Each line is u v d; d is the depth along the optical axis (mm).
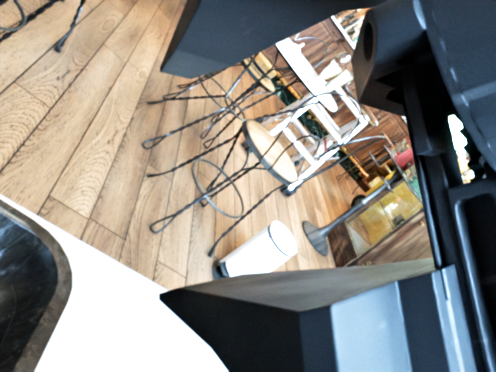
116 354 264
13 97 1404
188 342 322
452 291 76
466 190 83
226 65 136
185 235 1745
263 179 2914
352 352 61
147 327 298
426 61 80
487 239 84
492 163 73
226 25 120
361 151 5836
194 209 1926
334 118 5470
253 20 122
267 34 130
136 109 2037
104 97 1866
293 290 81
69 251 282
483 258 83
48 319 210
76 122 1599
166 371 288
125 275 310
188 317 93
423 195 86
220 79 3495
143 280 322
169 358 297
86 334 256
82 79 1807
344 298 65
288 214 2908
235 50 131
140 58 2430
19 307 214
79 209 1348
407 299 74
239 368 73
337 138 3274
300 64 2147
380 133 5864
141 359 278
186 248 1696
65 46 1852
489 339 77
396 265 104
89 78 1857
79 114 1644
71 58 1834
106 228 1396
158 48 2757
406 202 4606
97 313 271
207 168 2292
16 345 194
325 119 3278
